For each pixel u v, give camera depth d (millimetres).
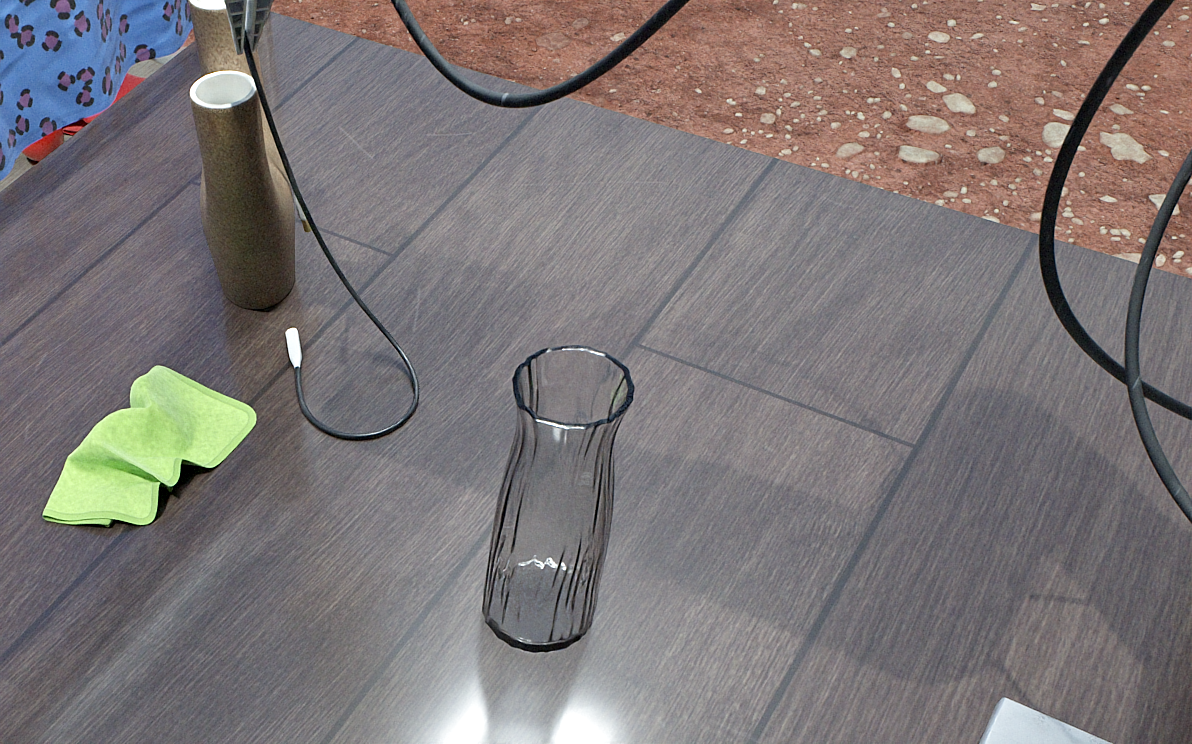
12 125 1075
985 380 853
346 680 745
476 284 950
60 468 866
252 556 807
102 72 1105
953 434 826
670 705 719
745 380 869
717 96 2564
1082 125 366
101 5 1080
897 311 899
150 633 776
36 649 775
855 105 2511
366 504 826
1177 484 479
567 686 731
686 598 763
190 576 801
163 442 853
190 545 816
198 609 784
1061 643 724
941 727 698
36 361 934
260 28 727
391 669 747
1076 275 908
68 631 782
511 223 991
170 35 1163
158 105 1128
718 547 784
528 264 960
